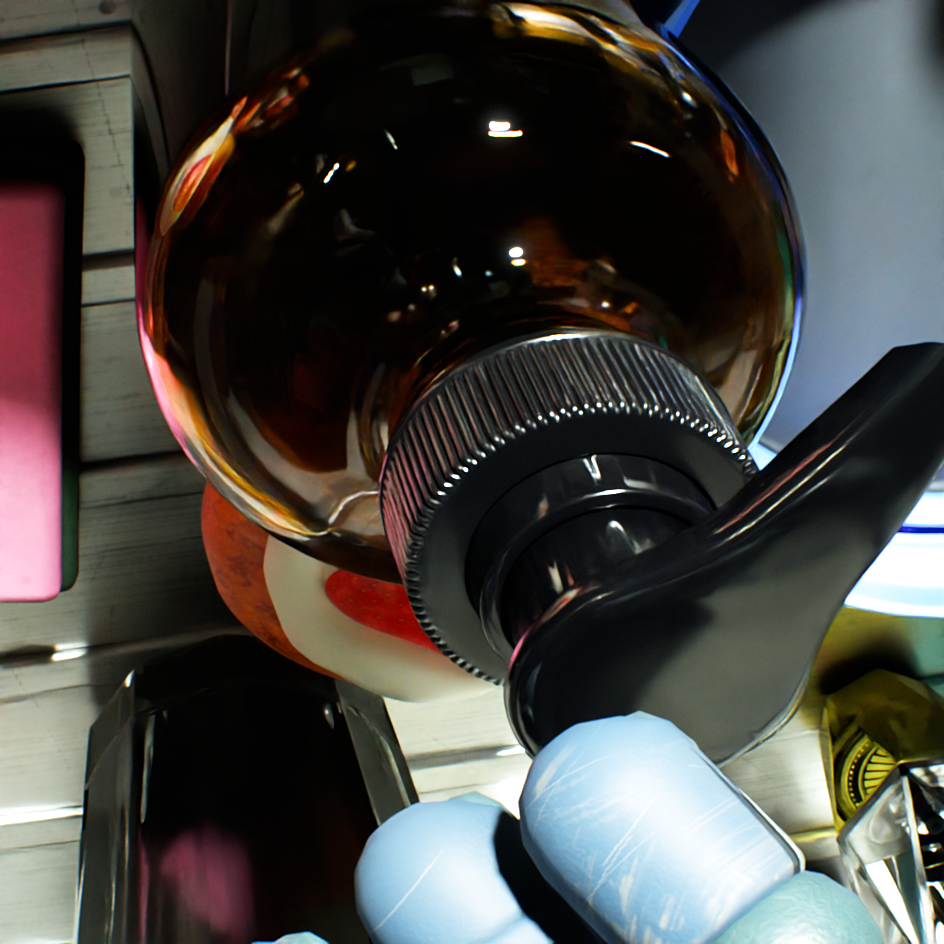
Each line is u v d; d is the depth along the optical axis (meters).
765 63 0.320
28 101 0.308
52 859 0.401
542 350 0.158
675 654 0.137
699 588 0.134
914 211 0.339
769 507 0.132
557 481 0.149
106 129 0.313
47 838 0.394
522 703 0.138
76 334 0.319
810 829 0.438
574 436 0.150
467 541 0.154
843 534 0.133
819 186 0.334
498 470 0.151
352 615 0.292
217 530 0.302
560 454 0.151
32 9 0.299
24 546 0.330
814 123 0.327
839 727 0.397
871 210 0.338
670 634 0.136
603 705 0.139
